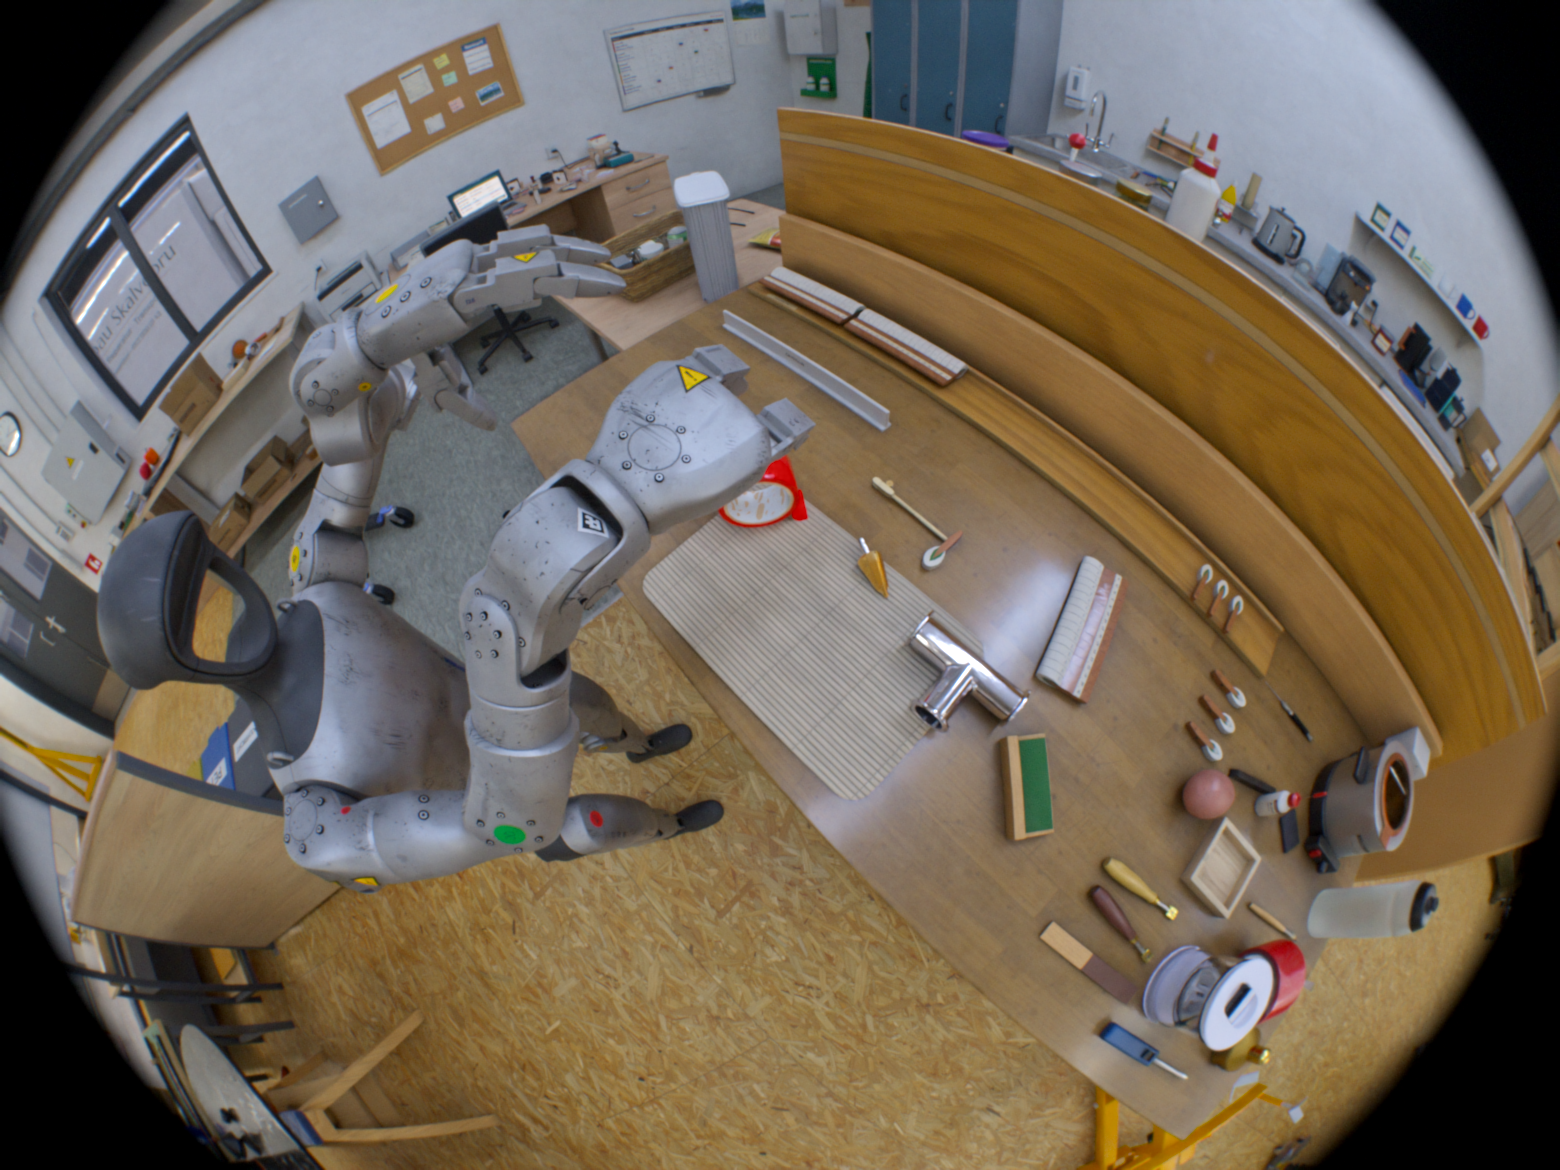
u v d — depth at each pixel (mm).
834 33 2028
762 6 1972
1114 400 559
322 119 1041
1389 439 229
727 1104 746
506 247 239
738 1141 667
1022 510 602
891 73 1741
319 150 1161
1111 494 588
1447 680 184
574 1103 724
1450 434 533
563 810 253
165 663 127
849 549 594
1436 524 187
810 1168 596
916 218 660
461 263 207
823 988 931
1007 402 687
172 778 382
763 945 1007
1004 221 546
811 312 840
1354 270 689
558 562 190
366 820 224
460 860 240
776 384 760
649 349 847
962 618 538
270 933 791
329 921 967
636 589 597
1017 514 600
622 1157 613
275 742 232
